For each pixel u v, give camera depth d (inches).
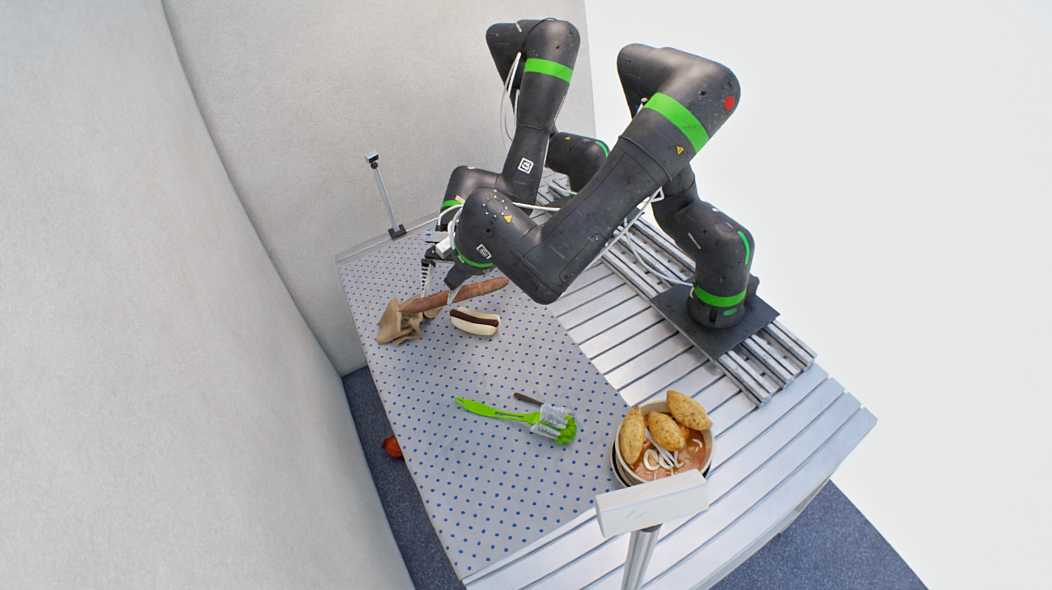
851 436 34.42
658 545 31.63
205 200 42.68
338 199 67.50
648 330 47.31
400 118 64.92
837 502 55.23
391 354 49.68
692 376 42.38
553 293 31.59
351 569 38.18
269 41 49.25
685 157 28.95
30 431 9.36
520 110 45.11
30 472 8.48
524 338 48.85
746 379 39.24
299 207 64.99
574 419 41.00
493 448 39.91
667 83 28.72
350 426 73.82
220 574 18.21
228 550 20.40
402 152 68.25
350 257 64.48
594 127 81.81
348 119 61.21
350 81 58.11
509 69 48.87
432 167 72.13
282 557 26.45
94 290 17.41
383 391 45.88
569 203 30.98
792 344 41.05
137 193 25.85
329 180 65.06
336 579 33.30
